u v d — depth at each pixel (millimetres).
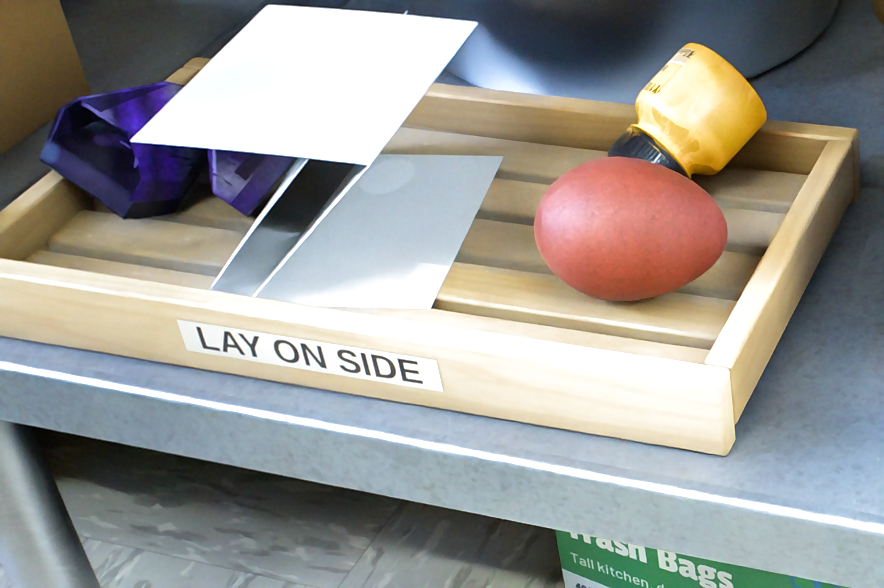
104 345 700
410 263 716
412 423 657
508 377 639
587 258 648
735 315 643
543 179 774
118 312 684
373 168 783
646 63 843
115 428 703
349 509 996
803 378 668
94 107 735
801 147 758
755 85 871
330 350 659
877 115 839
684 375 614
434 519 985
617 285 655
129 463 1041
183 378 688
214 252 731
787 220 696
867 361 675
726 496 614
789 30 876
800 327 696
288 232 741
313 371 670
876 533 597
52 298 691
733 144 729
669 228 650
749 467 626
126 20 973
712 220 663
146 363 698
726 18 843
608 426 639
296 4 981
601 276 652
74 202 762
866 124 832
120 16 978
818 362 676
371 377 662
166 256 731
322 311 659
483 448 642
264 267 719
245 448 683
